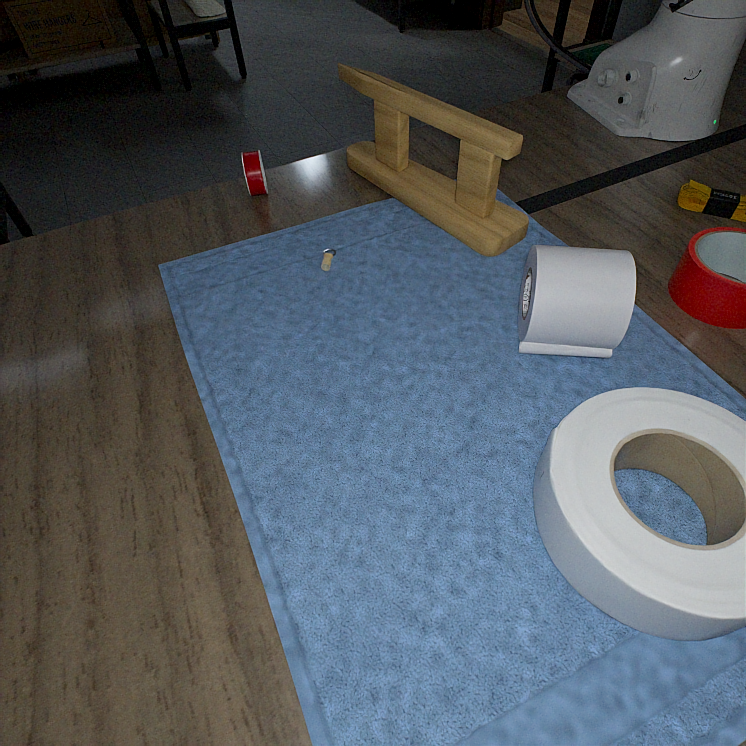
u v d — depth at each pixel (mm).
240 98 2770
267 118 2601
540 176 661
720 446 334
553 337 429
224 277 548
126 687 310
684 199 596
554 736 283
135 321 516
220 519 377
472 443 405
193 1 2908
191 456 412
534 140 722
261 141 2445
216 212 636
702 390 429
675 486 375
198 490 392
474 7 3249
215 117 2632
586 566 305
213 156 2369
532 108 786
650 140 709
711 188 590
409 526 363
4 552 367
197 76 2991
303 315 506
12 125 2664
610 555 292
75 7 2547
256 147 2409
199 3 2879
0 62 2585
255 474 395
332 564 348
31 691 310
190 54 3225
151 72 2795
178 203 653
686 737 281
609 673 301
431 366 457
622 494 373
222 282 543
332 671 307
